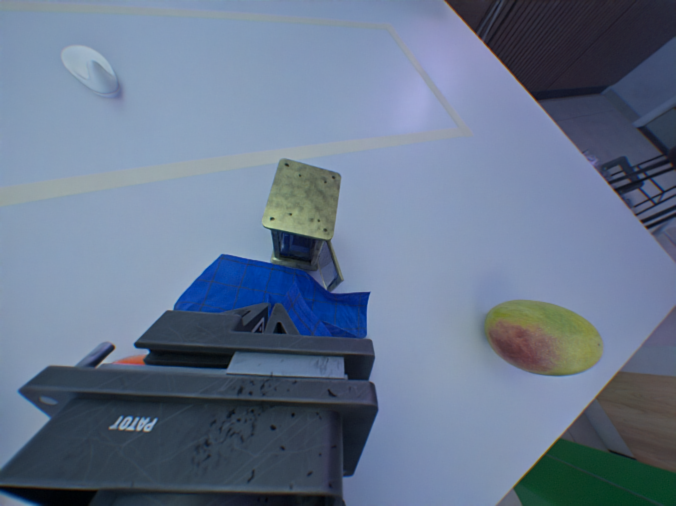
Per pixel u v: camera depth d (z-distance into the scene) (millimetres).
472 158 458
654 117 2665
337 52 488
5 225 228
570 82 2202
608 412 1002
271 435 57
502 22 1254
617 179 1003
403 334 285
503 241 390
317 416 62
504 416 276
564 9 1340
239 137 340
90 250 238
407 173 396
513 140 523
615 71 2403
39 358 197
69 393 58
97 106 304
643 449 926
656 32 2035
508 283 357
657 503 585
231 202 297
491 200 423
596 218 486
